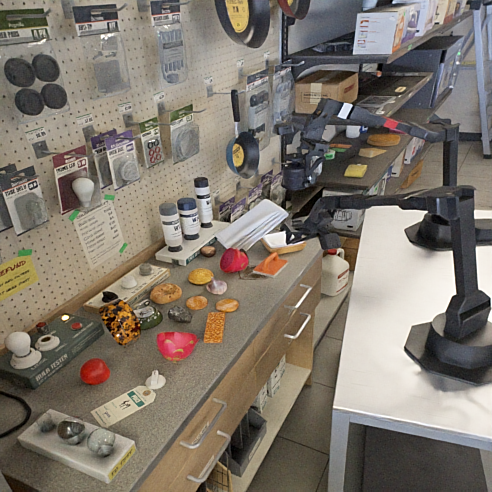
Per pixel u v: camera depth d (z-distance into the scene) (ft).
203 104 5.404
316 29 7.917
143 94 4.494
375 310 4.036
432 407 3.141
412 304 4.096
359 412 3.125
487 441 2.976
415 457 4.876
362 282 4.415
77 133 3.918
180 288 4.516
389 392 3.252
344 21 8.954
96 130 4.087
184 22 4.782
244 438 5.785
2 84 3.286
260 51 6.269
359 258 4.799
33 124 3.550
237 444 5.671
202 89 5.317
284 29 6.745
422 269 4.580
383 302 4.132
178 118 4.671
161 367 3.661
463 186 3.117
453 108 16.386
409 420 3.056
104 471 2.825
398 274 4.515
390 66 11.533
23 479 2.933
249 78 5.688
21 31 3.111
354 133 9.930
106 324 3.857
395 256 4.810
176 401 3.364
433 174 14.143
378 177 8.123
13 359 3.532
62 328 3.913
